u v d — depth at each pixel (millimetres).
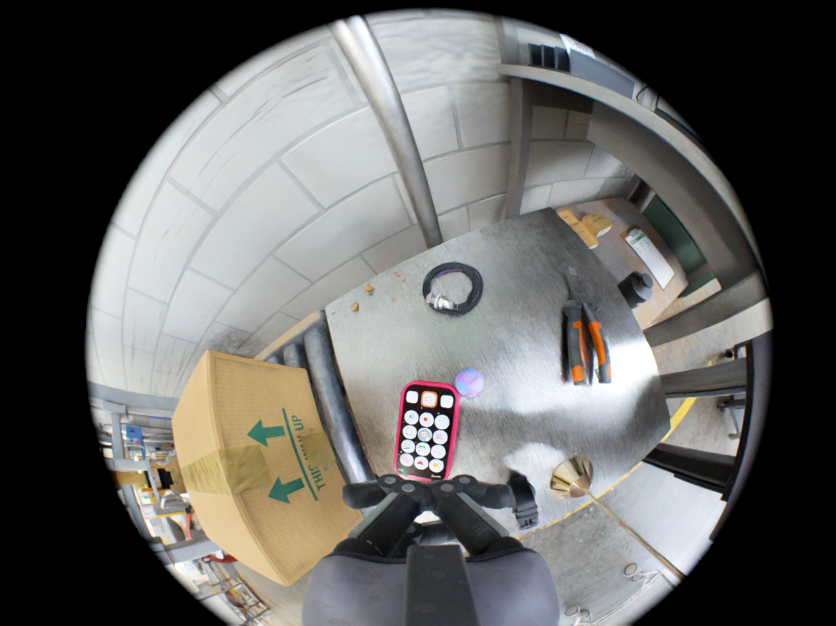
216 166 126
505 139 340
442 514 79
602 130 120
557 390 236
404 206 505
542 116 247
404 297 310
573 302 235
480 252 300
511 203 531
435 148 345
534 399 241
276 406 221
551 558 547
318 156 261
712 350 460
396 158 186
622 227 544
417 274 315
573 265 263
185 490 445
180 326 365
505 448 235
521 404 243
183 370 524
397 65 102
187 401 147
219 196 192
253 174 210
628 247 524
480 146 360
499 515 213
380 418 279
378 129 255
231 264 368
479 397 257
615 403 209
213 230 248
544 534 610
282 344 363
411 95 187
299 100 112
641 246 503
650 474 513
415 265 319
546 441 225
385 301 316
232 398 157
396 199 470
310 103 131
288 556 100
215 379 142
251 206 275
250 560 78
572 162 421
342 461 276
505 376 255
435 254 316
